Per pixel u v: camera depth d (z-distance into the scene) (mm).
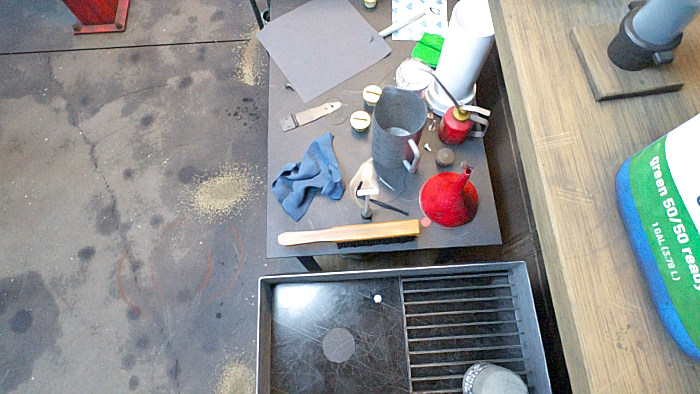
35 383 1698
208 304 1797
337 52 1181
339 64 1167
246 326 1763
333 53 1180
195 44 2283
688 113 402
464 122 998
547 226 377
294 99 1131
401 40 1195
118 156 2052
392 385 800
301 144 1083
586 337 333
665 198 306
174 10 2369
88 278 1844
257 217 1931
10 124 2125
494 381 675
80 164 2040
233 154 2046
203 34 2306
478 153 1067
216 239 1897
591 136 395
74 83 2206
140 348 1739
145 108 2145
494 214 1009
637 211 337
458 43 859
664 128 397
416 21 1216
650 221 324
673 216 300
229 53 2258
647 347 330
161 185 1994
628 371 324
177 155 2048
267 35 1210
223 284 1826
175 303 1800
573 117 403
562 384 889
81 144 2078
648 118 401
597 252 356
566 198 374
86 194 1984
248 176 2003
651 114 402
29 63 2256
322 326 840
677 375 322
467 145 1075
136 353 1732
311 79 1151
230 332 1755
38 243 1904
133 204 1963
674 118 400
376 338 831
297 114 1111
